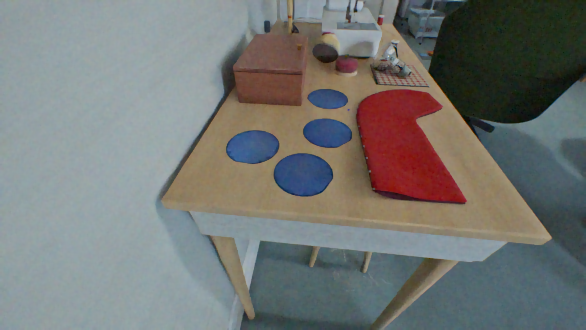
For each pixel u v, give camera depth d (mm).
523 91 1122
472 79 1197
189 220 469
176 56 382
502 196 360
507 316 884
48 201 210
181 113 410
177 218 424
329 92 596
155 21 328
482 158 422
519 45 1018
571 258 1050
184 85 412
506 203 350
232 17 608
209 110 518
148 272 356
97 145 254
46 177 207
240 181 375
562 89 1094
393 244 401
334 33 687
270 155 420
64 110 218
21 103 185
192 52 430
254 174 386
